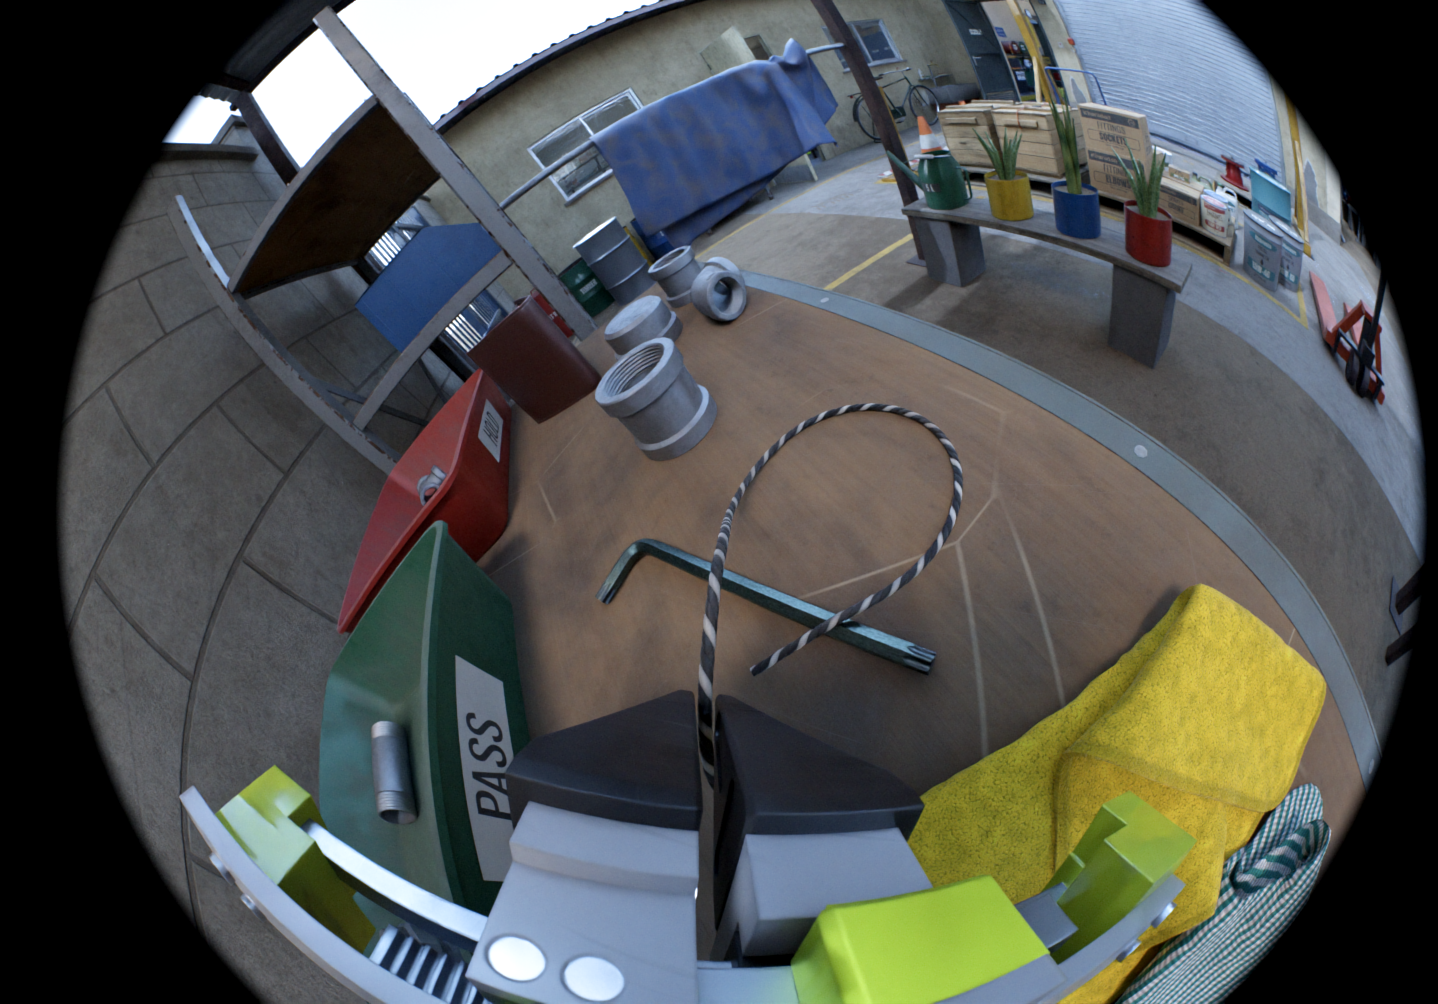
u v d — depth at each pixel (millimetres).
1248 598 66
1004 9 2550
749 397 257
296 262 379
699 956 93
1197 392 720
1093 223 750
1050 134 1232
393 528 419
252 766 134
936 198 1209
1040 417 153
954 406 180
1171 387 787
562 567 252
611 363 411
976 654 121
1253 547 70
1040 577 122
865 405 202
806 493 194
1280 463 440
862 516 172
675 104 905
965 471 159
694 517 220
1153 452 115
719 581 108
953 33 2620
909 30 2791
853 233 2235
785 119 1039
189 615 129
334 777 166
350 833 142
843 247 2161
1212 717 54
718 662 165
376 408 489
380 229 688
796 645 142
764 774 55
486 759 141
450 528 280
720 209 1249
